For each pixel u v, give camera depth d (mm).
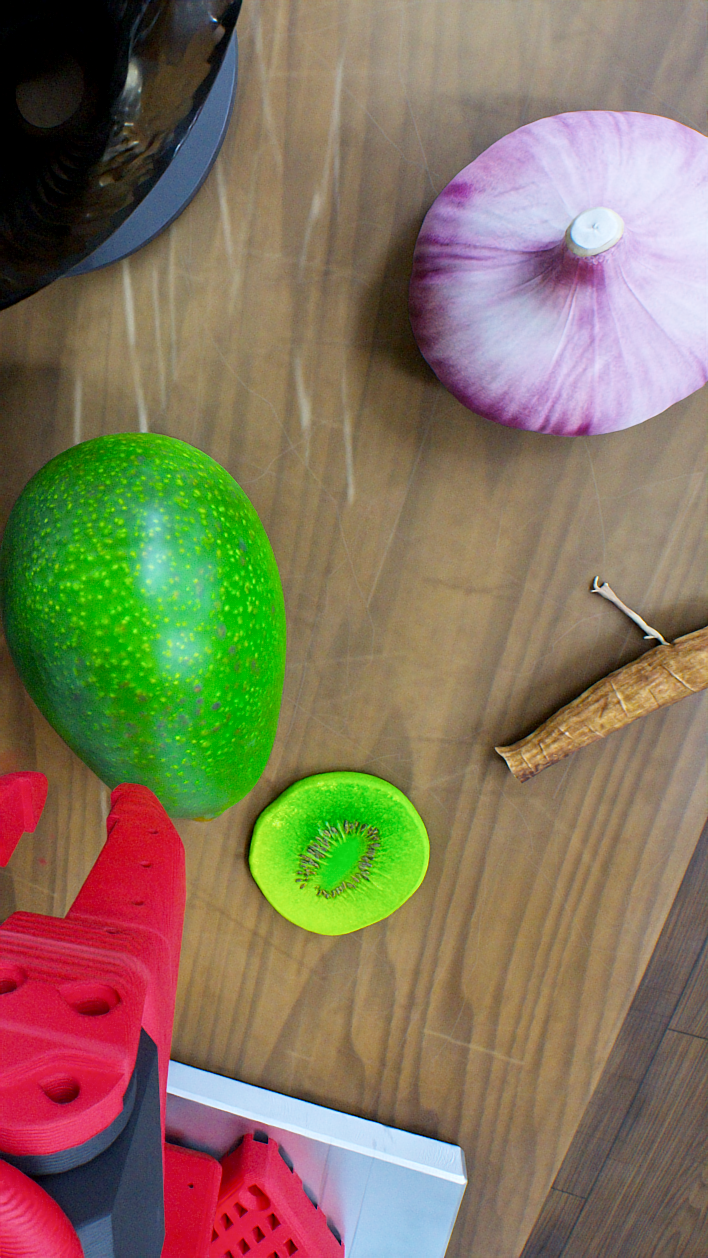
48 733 263
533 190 146
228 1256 262
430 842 225
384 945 239
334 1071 257
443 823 222
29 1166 70
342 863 232
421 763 220
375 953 241
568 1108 231
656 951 922
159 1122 87
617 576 190
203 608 167
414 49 177
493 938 226
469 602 205
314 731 229
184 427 220
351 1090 257
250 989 260
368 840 228
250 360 209
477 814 218
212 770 185
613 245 128
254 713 182
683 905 898
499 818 216
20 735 267
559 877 214
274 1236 248
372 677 219
